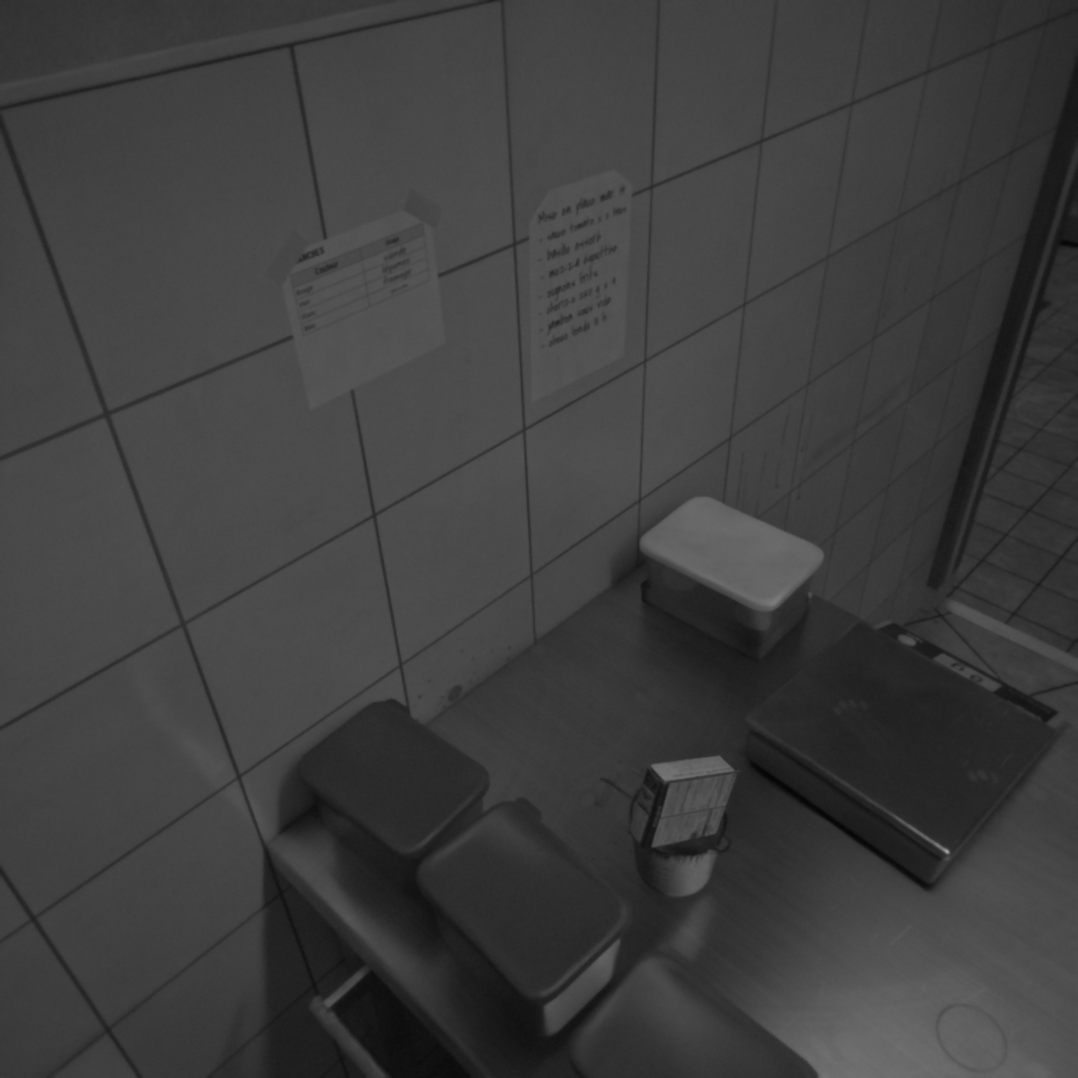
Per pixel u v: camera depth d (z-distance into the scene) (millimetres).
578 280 971
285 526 829
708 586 1124
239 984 1057
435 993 848
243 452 765
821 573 1859
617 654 1167
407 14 702
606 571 1259
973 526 2779
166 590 767
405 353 844
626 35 877
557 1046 809
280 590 856
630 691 1119
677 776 834
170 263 656
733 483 1420
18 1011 840
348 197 736
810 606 1221
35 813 766
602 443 1127
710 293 1159
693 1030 745
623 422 1140
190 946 971
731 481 1412
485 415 956
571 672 1147
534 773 1032
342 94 696
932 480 2128
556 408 1035
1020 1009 819
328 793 899
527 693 1123
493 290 891
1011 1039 800
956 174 1533
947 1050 795
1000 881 913
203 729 859
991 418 2158
